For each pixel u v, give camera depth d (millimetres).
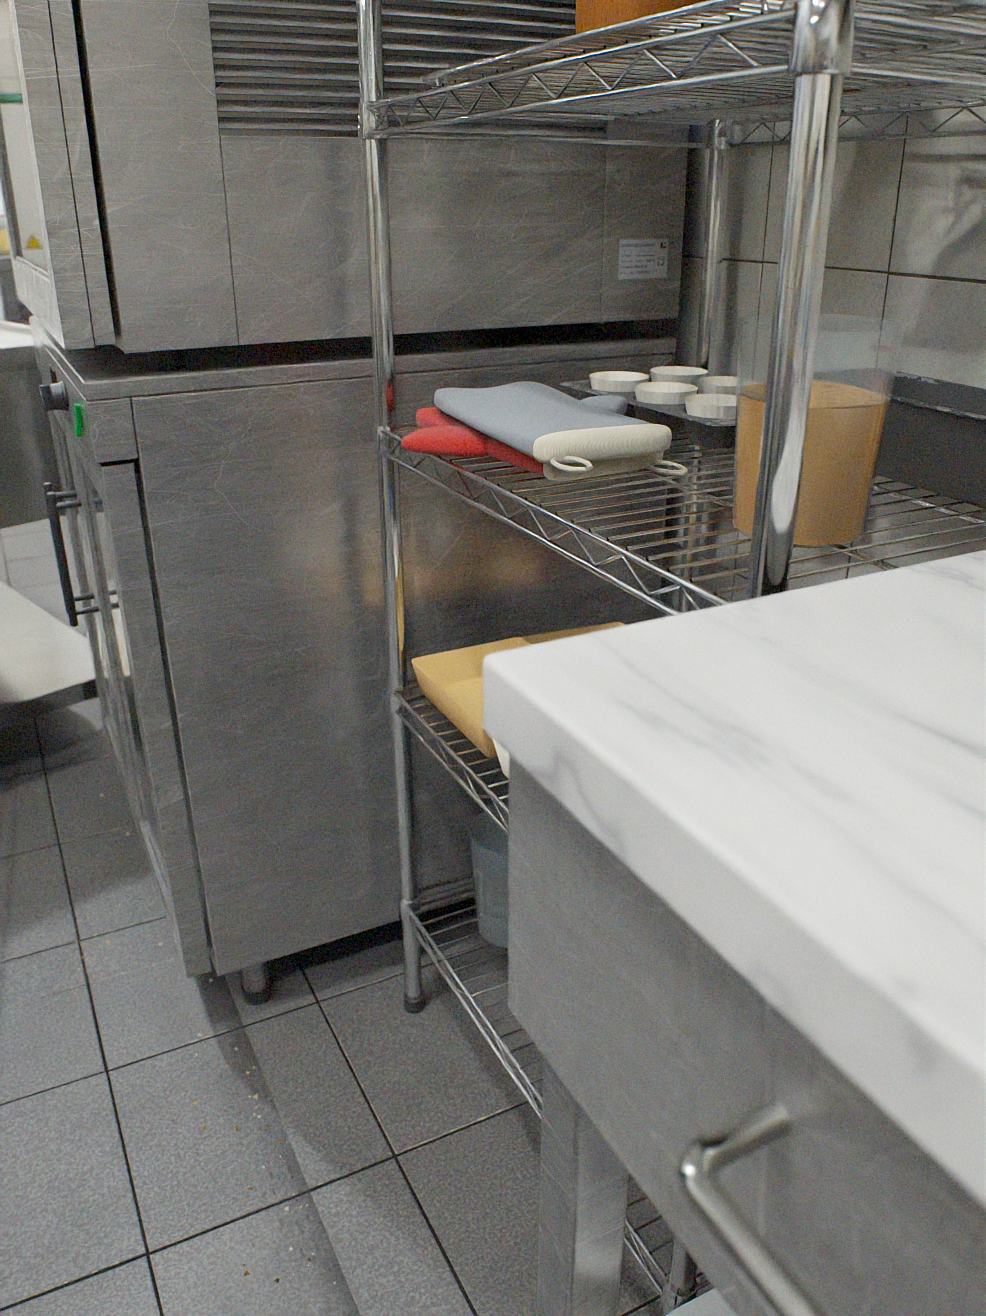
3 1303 1049
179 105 973
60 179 952
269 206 1047
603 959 428
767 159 1174
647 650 455
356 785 1366
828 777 355
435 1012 1456
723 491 1368
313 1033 1418
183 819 1267
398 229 1117
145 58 945
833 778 354
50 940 1594
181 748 1232
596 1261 593
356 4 948
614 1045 434
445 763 1130
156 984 1505
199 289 1046
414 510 1255
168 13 939
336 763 1339
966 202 953
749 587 604
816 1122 316
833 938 278
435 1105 1303
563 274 1228
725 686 421
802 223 513
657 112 1047
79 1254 1105
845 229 1092
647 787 351
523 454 896
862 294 1090
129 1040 1402
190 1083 1333
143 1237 1127
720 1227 294
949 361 1008
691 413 1001
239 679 1231
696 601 1471
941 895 293
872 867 306
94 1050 1384
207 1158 1225
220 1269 1092
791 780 353
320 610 1246
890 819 330
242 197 1032
